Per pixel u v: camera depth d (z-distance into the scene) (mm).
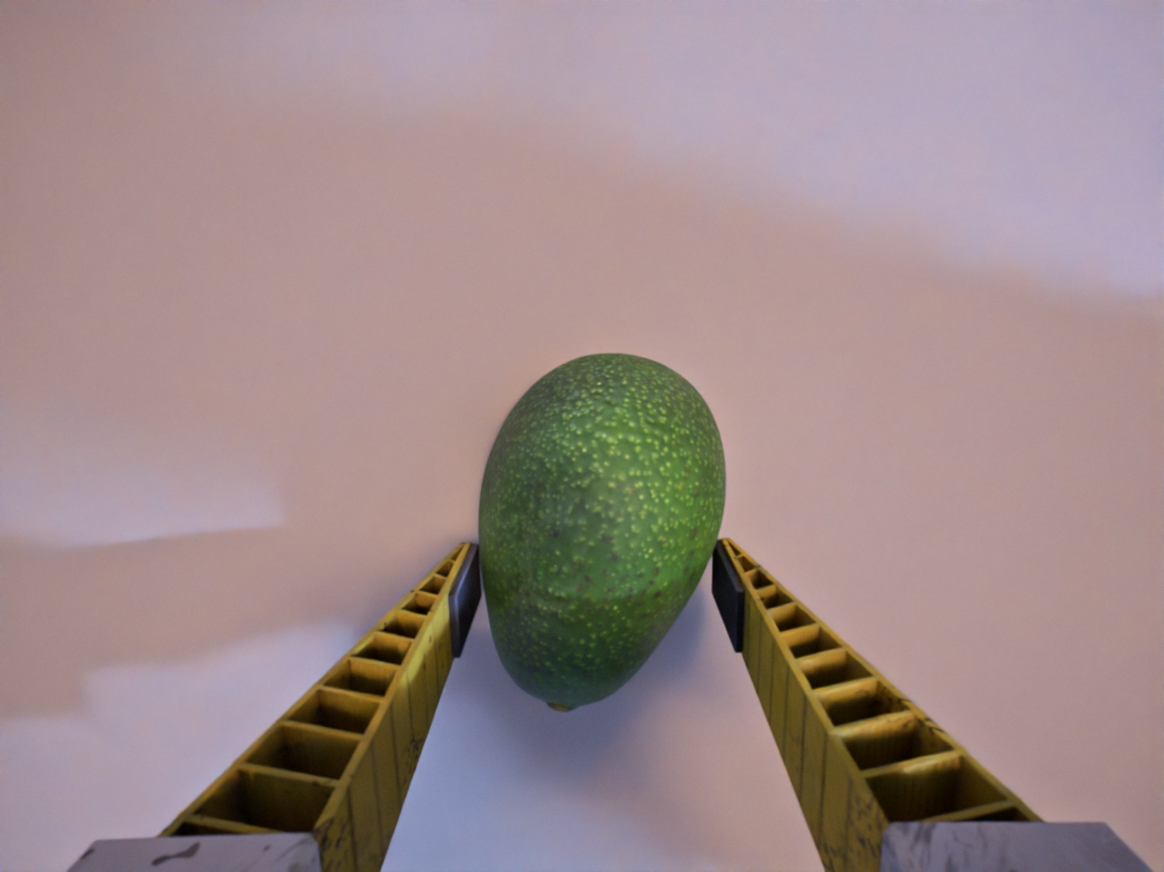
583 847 215
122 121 229
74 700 218
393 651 134
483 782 216
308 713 113
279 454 222
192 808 89
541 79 229
